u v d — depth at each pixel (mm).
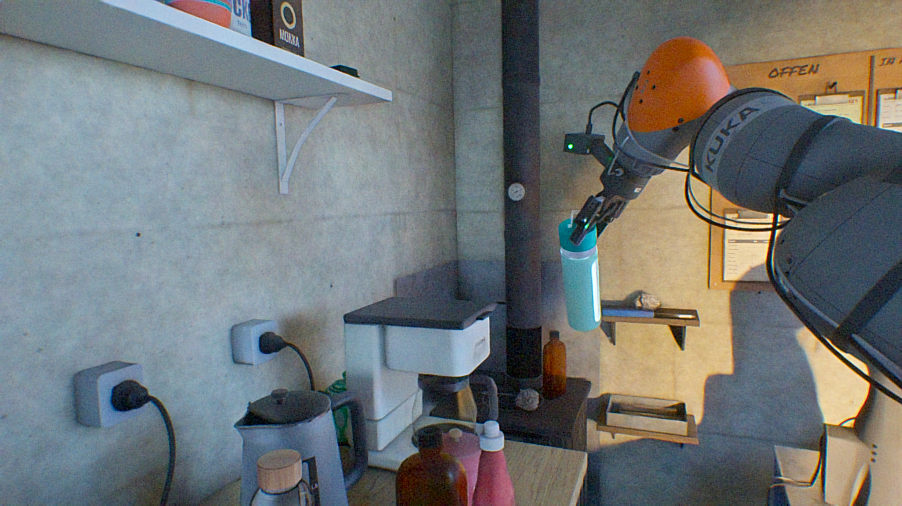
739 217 1634
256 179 1024
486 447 651
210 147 919
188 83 875
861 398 1585
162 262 834
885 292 436
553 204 1872
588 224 907
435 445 661
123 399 702
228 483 968
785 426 1669
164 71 817
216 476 941
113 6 551
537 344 1753
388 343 968
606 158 913
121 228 770
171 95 845
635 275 1793
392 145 1533
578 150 922
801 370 1637
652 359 1799
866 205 472
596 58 1769
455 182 2000
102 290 745
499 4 1873
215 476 939
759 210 642
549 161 1862
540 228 1748
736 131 627
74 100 706
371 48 1416
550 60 1826
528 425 1476
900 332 429
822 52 1535
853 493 1133
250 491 710
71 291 706
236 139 974
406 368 956
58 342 692
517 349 1747
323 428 737
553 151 1854
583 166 1821
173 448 693
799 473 1290
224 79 878
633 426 1665
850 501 1131
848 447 1145
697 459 1778
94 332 735
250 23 819
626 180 874
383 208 1489
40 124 668
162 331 836
